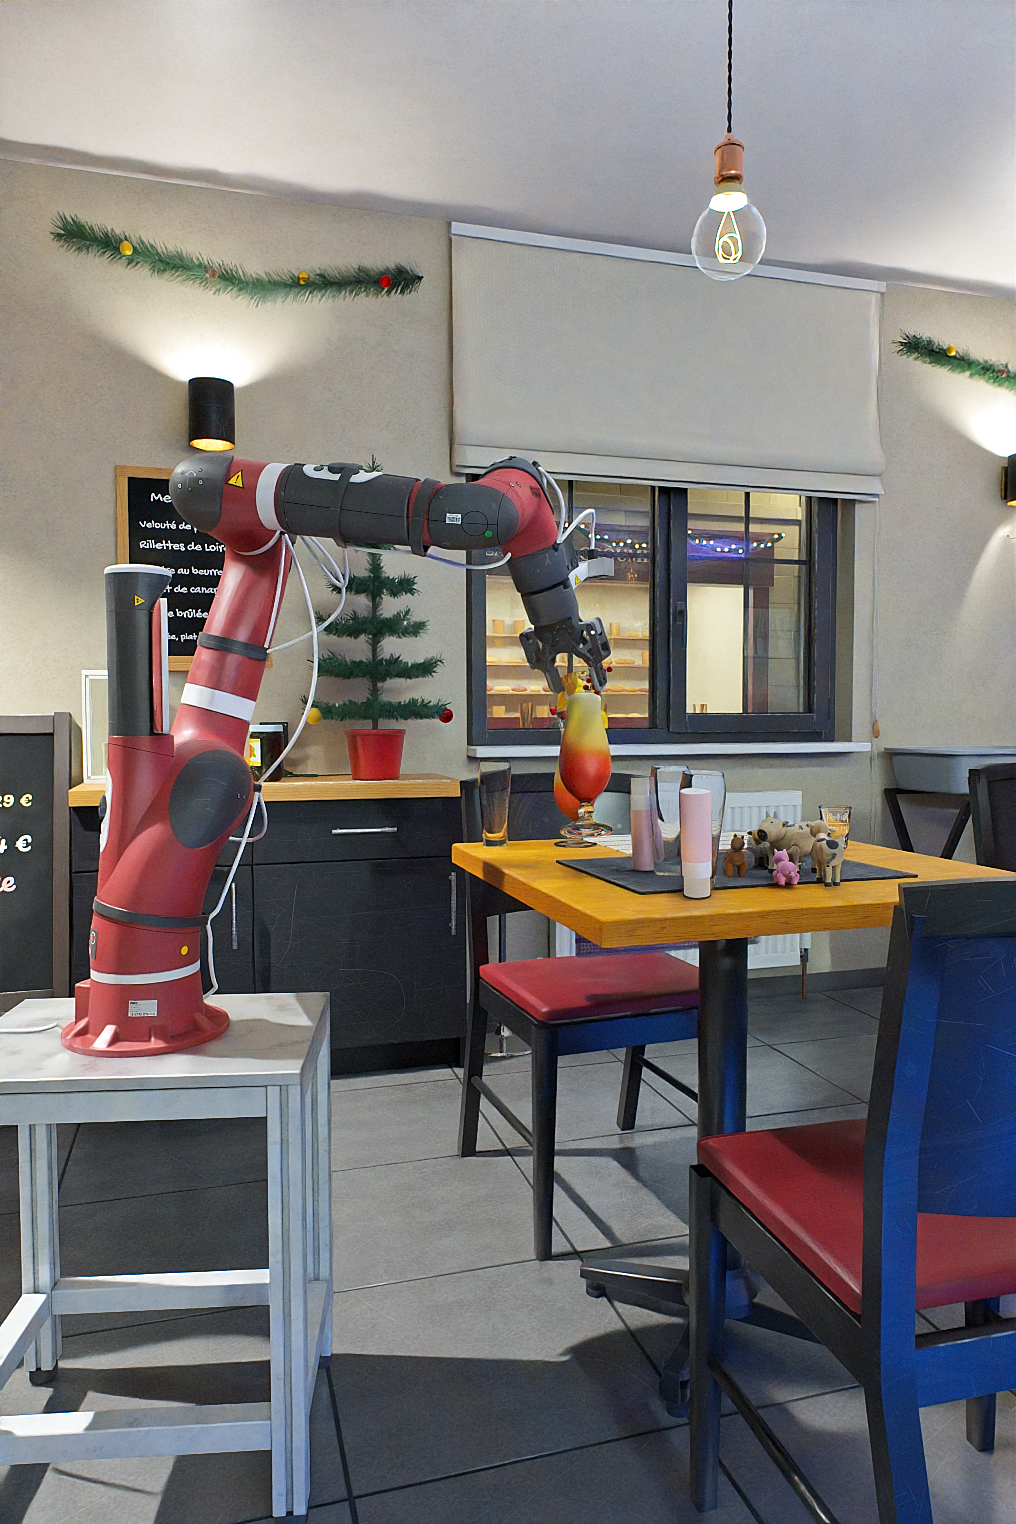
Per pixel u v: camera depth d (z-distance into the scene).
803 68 2.339
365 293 2.938
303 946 2.637
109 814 1.283
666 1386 1.391
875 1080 0.859
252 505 1.326
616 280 3.165
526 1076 2.727
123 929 1.258
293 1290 1.193
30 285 2.742
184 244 2.848
